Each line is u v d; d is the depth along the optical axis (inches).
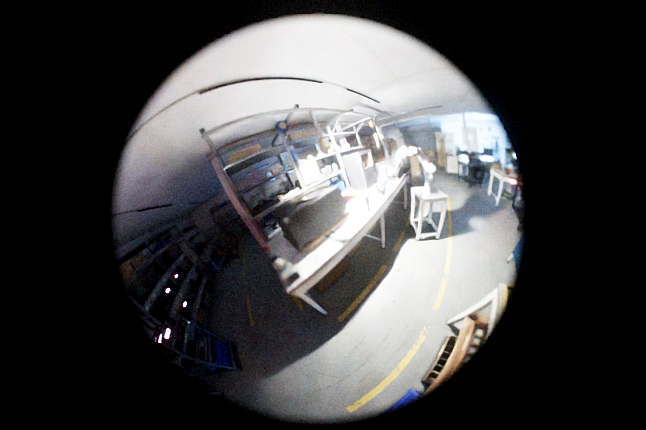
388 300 34.95
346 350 23.57
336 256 33.16
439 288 25.59
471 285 14.94
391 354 15.98
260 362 21.33
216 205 142.65
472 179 48.96
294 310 46.07
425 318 20.34
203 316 41.55
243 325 40.48
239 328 38.51
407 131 148.02
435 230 45.32
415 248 48.63
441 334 11.32
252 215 53.47
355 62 13.51
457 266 25.90
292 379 14.88
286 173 67.46
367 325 29.83
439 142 94.51
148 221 25.71
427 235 46.20
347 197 60.16
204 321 38.04
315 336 31.99
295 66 13.77
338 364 19.15
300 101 35.98
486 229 21.49
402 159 36.15
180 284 38.82
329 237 38.45
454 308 14.93
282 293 57.72
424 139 134.89
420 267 38.80
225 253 143.51
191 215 121.05
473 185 50.46
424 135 129.75
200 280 67.97
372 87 29.77
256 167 144.26
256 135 51.44
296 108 27.68
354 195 61.69
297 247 34.63
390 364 12.80
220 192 148.33
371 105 53.43
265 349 27.88
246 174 151.61
